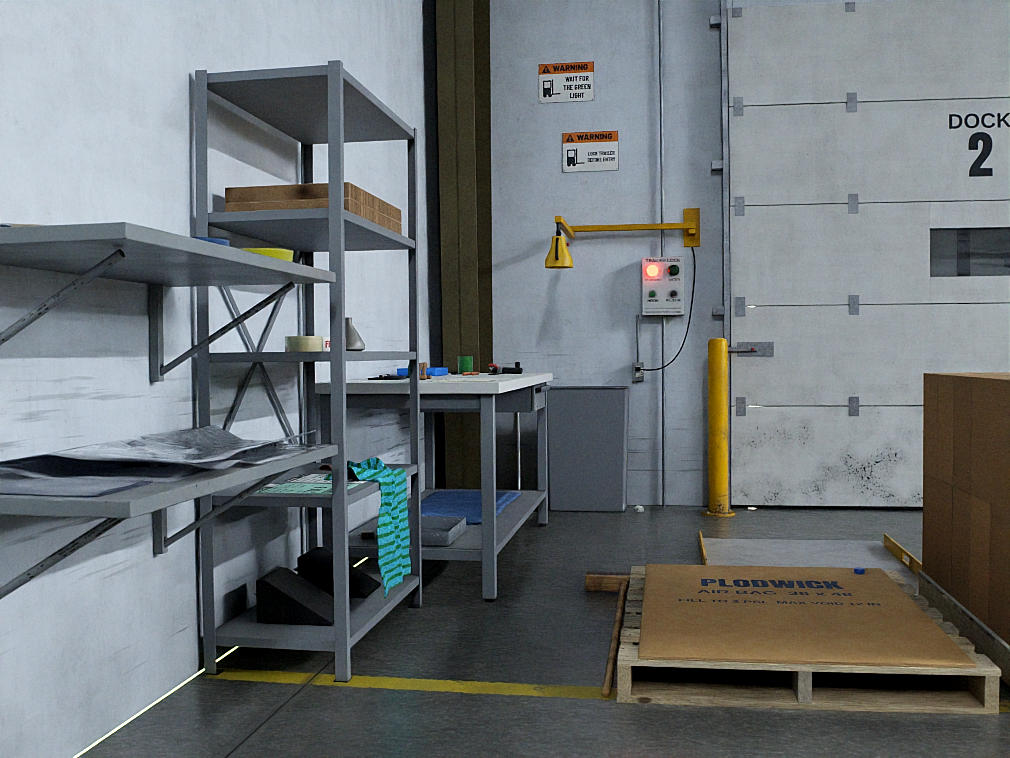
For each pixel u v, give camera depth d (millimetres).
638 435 6247
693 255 6117
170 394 2825
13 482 1861
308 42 3937
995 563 2871
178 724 2556
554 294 6312
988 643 2901
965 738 2395
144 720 2582
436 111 6183
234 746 2411
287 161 3719
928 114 5836
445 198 5853
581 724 2550
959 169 5815
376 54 4882
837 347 5959
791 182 5979
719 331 6149
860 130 5904
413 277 3765
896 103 5865
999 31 5755
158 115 2754
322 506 2897
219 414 3141
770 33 5976
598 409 5978
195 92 2927
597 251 6261
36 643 2193
